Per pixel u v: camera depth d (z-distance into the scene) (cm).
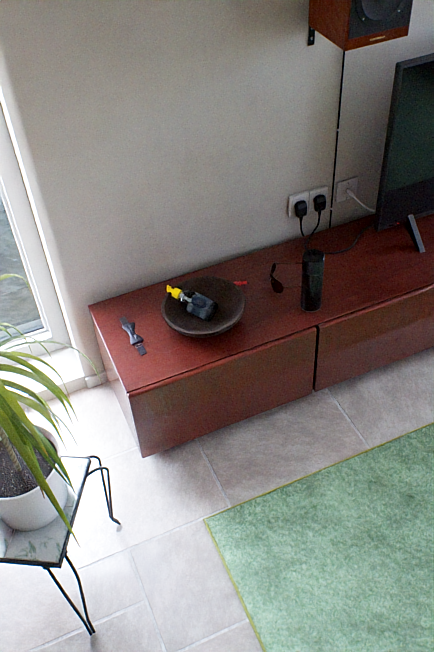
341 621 181.3
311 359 212.2
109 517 201.8
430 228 234.8
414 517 201.6
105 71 172.7
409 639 177.3
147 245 214.3
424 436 221.2
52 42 162.9
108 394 241.9
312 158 218.5
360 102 211.8
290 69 194.1
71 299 216.1
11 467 159.8
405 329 222.6
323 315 207.7
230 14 176.3
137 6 165.5
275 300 213.4
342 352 216.6
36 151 179.1
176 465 219.6
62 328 244.5
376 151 227.8
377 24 169.3
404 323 220.1
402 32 174.4
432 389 236.0
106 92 176.4
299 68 195.0
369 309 208.3
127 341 204.2
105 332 207.3
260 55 187.4
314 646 177.4
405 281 216.5
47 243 198.9
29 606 189.7
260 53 187.0
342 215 240.9
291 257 227.7
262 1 177.5
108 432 230.2
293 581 189.6
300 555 195.1
